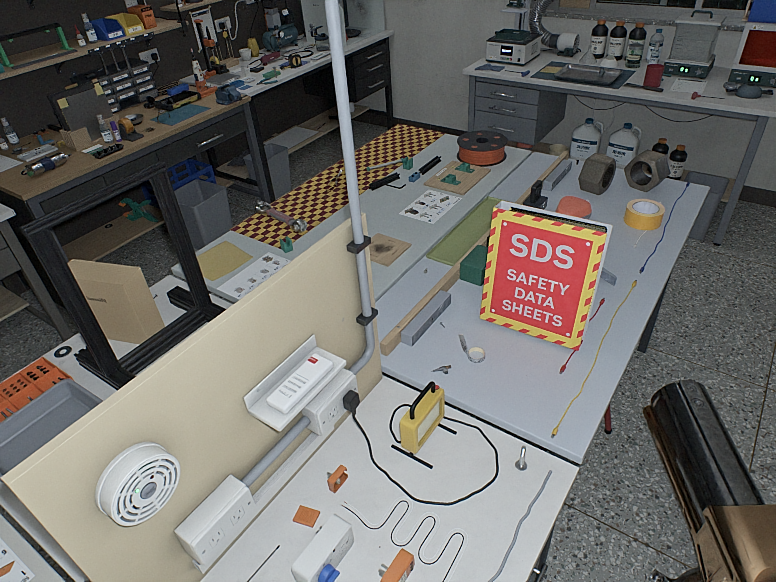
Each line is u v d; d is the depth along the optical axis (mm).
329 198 2010
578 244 1198
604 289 1507
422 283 1578
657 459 1961
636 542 1734
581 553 1717
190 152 2845
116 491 703
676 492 1603
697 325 2484
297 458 1080
